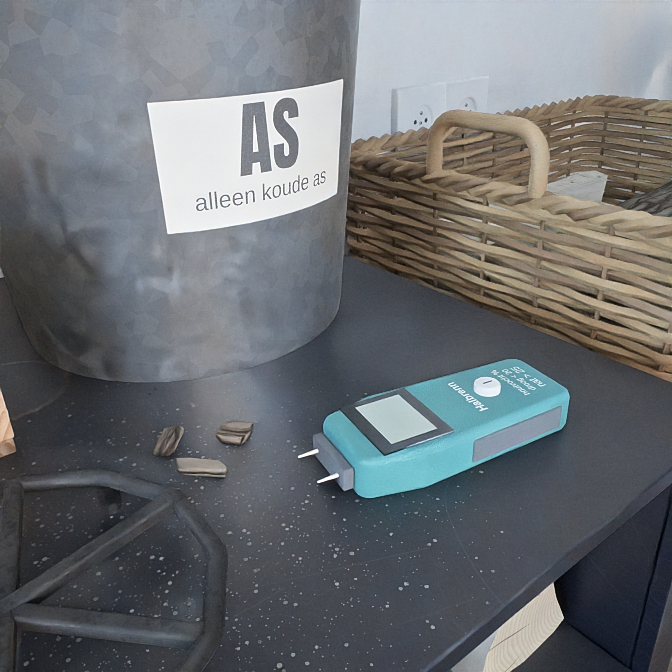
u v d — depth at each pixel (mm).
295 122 380
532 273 549
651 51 1144
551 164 948
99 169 353
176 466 349
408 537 299
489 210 563
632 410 383
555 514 309
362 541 297
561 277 534
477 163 857
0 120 351
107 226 370
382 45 783
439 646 249
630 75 1128
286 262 420
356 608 265
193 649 225
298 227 415
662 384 407
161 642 232
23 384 430
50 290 405
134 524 279
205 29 329
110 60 325
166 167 355
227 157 363
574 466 340
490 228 570
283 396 407
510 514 310
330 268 465
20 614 240
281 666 243
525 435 348
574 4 975
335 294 489
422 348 457
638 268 480
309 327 463
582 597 469
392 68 804
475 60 887
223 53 338
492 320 492
